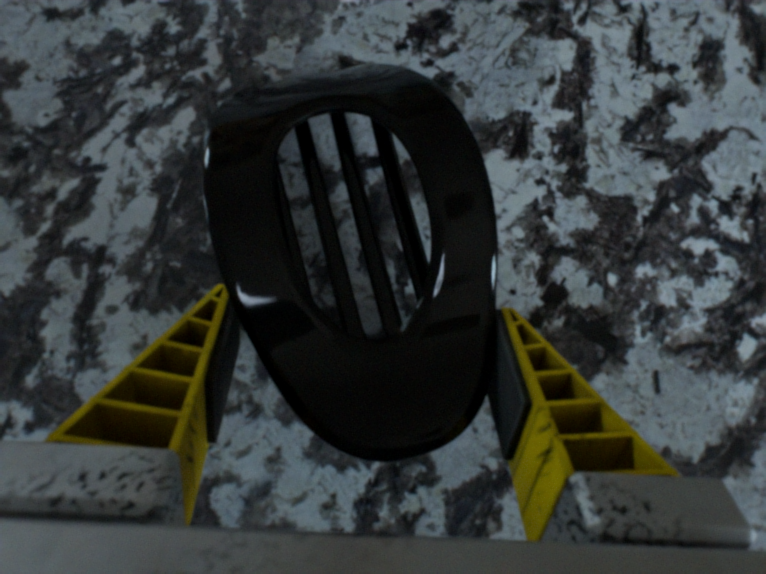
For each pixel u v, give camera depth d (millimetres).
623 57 187
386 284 161
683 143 184
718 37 191
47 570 70
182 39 176
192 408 107
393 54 181
